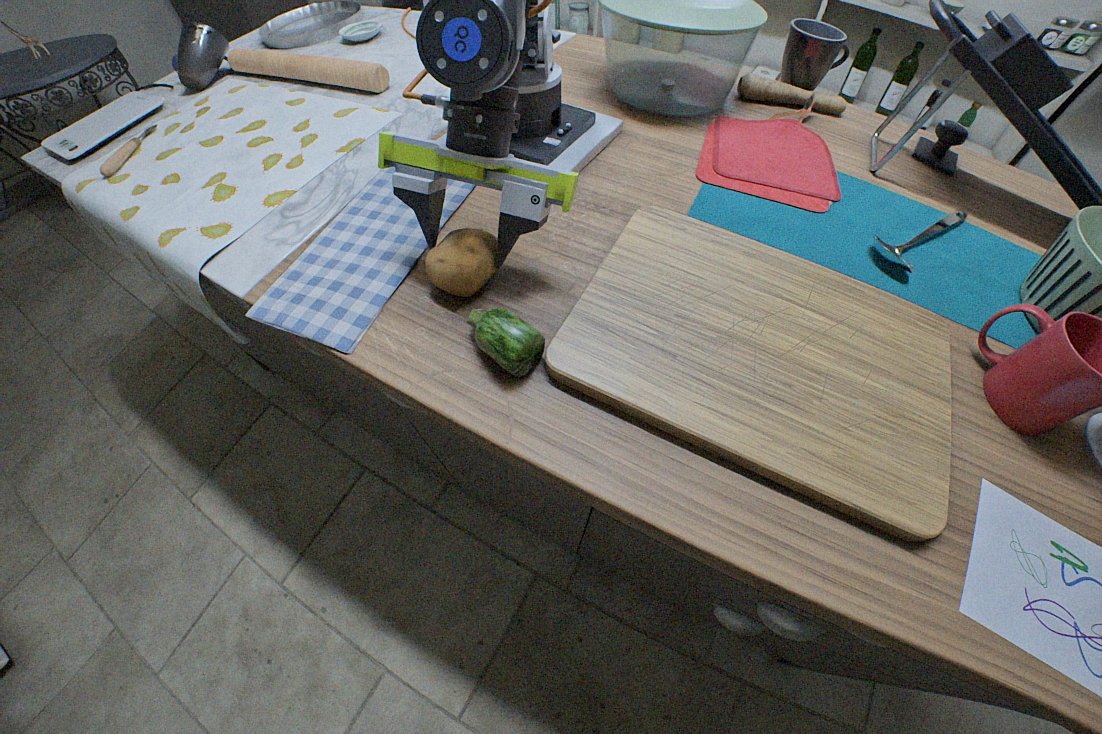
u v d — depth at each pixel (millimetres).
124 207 522
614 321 382
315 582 1063
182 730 841
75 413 1323
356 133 605
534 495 644
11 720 835
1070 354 275
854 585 276
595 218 489
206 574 1056
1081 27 968
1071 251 347
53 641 926
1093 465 313
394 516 1168
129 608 987
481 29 242
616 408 355
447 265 388
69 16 1936
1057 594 258
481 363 382
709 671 952
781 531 300
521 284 434
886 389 342
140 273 1720
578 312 388
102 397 1363
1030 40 358
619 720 898
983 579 269
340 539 1129
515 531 1150
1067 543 278
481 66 254
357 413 951
